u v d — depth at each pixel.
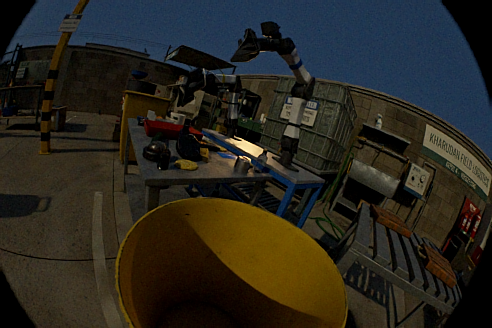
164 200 0.975
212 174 0.470
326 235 1.452
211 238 0.416
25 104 1.345
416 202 1.342
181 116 1.106
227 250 0.440
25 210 0.305
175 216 0.318
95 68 3.057
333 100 1.418
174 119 1.095
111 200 0.954
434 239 0.935
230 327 0.449
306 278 0.291
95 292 0.339
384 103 1.803
